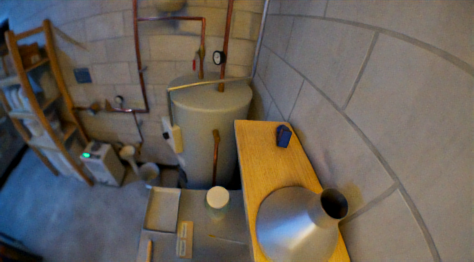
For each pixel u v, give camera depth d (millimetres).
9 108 536
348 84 282
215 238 618
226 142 851
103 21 737
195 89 786
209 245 586
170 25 869
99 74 984
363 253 171
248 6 843
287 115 580
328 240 182
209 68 1105
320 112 384
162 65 1043
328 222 169
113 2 674
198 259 523
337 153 310
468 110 51
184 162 976
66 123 1188
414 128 136
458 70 59
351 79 272
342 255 201
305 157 421
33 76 768
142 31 857
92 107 1052
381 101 200
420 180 115
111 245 951
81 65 892
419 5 89
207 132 756
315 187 340
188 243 568
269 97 783
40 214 766
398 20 137
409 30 123
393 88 174
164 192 764
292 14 514
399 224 127
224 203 591
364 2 196
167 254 512
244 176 349
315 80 406
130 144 1528
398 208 139
